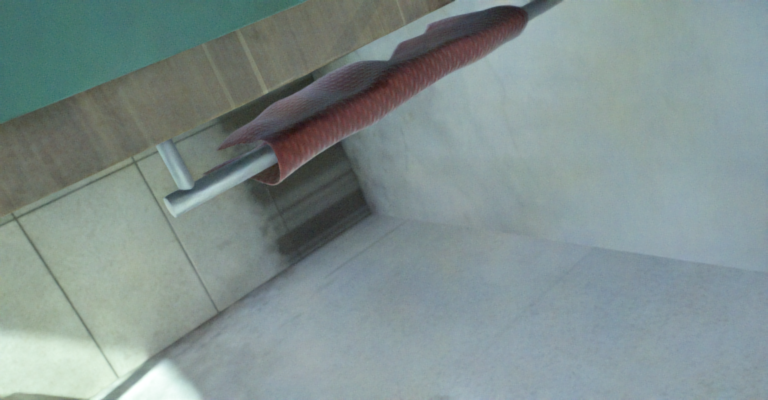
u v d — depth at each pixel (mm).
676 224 731
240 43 278
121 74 247
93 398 1033
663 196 725
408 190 1164
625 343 654
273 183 417
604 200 798
